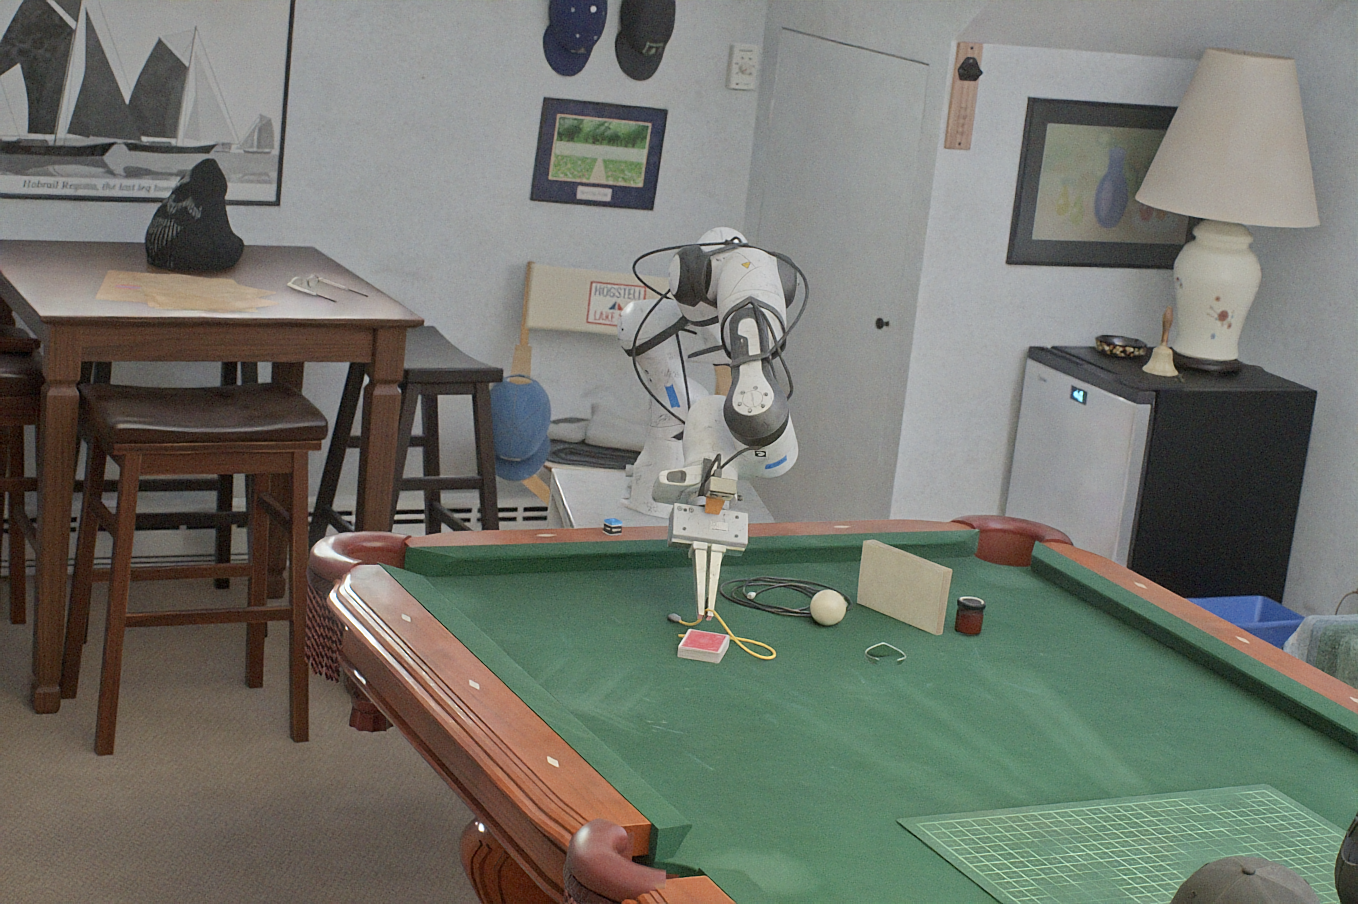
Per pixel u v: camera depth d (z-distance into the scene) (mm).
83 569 5246
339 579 3794
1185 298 5902
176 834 4704
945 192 5872
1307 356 6080
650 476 4502
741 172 6684
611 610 3869
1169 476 5730
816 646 3804
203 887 4491
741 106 6634
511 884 3776
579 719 3385
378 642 3531
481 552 3954
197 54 5954
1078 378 5840
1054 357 5929
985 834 3128
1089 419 5801
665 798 3142
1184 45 6008
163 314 5094
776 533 4248
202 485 6038
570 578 4008
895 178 6008
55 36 5797
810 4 6384
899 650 3778
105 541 6102
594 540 4088
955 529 4397
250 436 5032
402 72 6202
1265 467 5849
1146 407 5651
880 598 4002
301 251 5952
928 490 6064
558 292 6379
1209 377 5875
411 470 6484
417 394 5573
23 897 4365
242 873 4568
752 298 3965
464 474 6553
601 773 3087
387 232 6291
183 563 6209
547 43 6334
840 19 6244
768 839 3048
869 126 6118
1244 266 5847
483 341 6481
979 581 4241
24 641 5643
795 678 3647
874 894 2920
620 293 6390
